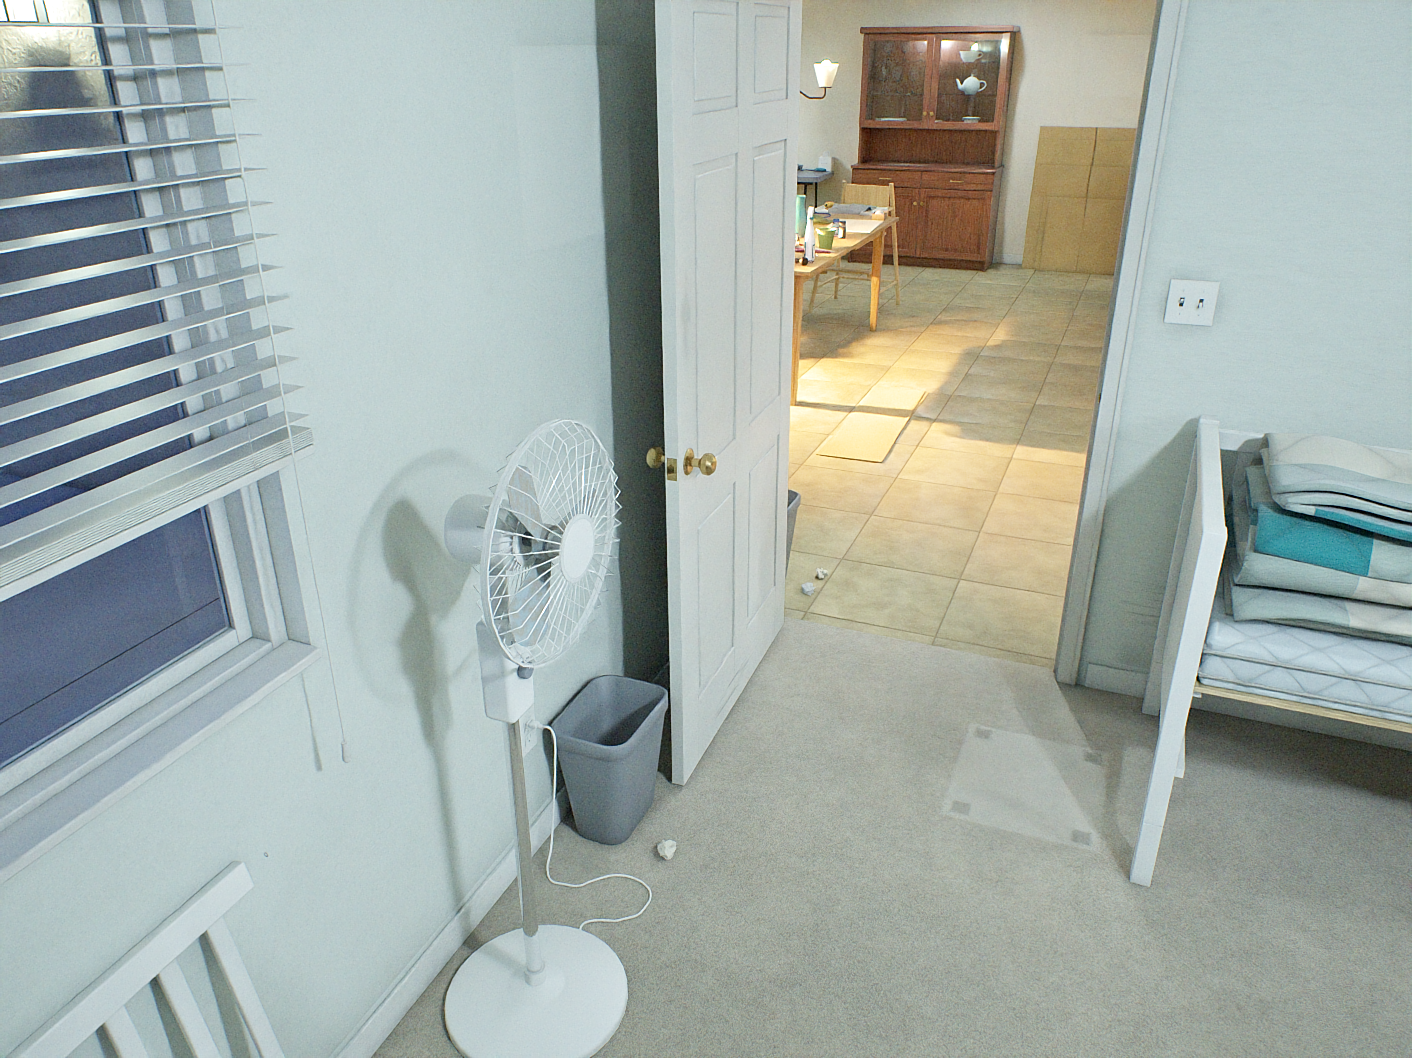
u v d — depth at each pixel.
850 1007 2.202
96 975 1.465
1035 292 8.419
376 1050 2.116
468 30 1.895
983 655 3.458
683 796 2.822
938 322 7.545
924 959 2.316
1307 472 2.402
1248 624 2.332
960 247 9.158
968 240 9.110
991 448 5.210
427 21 1.790
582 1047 2.095
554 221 2.265
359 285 1.737
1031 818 2.732
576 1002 2.173
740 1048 2.114
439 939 2.270
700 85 2.261
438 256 1.916
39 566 1.226
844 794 2.825
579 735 2.681
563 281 2.338
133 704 1.555
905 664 3.411
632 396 2.753
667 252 2.263
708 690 2.927
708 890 2.508
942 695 3.248
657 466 2.532
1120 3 8.421
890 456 5.119
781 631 3.607
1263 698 2.282
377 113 1.713
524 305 2.207
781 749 3.006
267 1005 1.804
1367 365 2.659
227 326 1.559
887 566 4.050
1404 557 2.159
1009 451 5.170
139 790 1.483
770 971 2.289
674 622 2.640
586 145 2.339
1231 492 2.729
